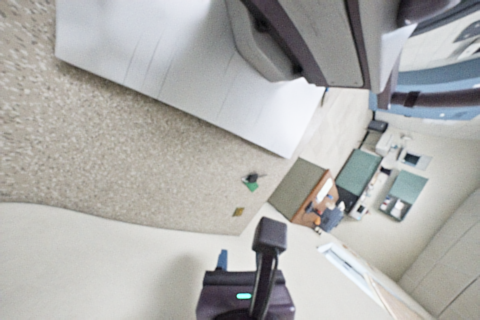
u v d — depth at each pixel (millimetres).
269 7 121
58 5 95
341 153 3415
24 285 102
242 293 114
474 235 1779
